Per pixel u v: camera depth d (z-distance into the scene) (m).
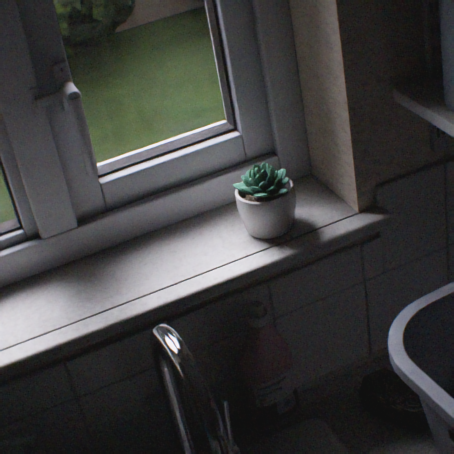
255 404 1.324
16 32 1.137
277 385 1.311
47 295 1.267
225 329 1.306
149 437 1.344
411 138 1.295
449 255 1.423
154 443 1.353
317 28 1.222
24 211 1.279
